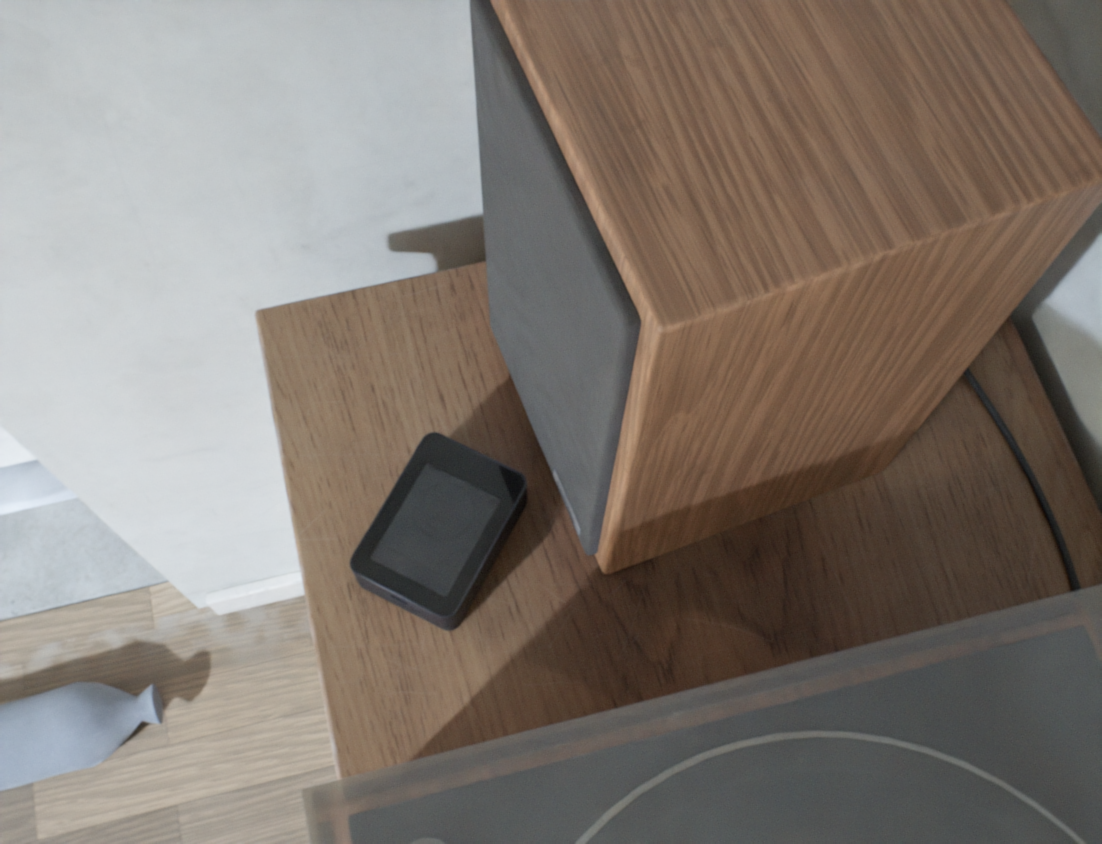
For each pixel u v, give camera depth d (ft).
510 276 1.735
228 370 2.793
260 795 4.162
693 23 1.297
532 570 1.997
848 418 1.671
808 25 1.298
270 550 4.030
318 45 1.885
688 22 1.298
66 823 4.117
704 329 1.182
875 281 1.239
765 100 1.257
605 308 1.237
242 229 2.290
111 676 4.319
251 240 2.331
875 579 1.998
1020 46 1.290
